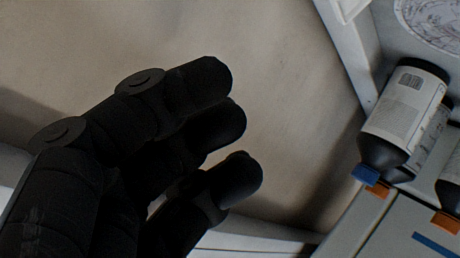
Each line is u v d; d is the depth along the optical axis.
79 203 0.064
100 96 0.272
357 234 0.485
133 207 0.094
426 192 0.448
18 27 0.221
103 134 0.084
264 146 0.439
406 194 0.470
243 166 0.104
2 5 0.211
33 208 0.059
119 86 0.100
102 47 0.258
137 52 0.276
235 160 0.107
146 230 0.100
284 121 0.445
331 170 0.640
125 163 0.100
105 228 0.079
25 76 0.234
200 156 0.106
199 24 0.302
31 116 0.246
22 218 0.057
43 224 0.057
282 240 0.459
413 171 0.413
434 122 0.417
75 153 0.077
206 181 0.106
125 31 0.264
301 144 0.504
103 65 0.264
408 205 0.458
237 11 0.322
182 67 0.095
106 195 0.090
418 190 0.458
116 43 0.263
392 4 0.338
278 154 0.471
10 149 0.238
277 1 0.351
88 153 0.081
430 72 0.375
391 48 0.419
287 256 0.509
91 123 0.086
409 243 0.430
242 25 0.333
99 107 0.090
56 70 0.245
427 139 0.415
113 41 0.261
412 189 0.465
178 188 0.110
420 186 0.458
